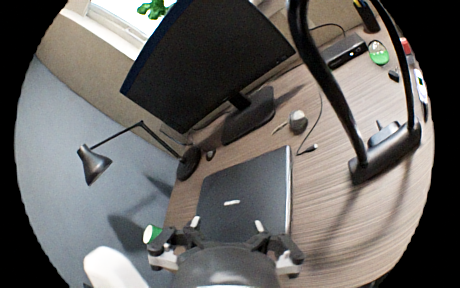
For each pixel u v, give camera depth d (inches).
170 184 45.62
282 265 5.07
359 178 9.55
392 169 8.22
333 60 16.35
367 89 12.53
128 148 40.99
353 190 10.30
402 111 8.63
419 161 5.99
